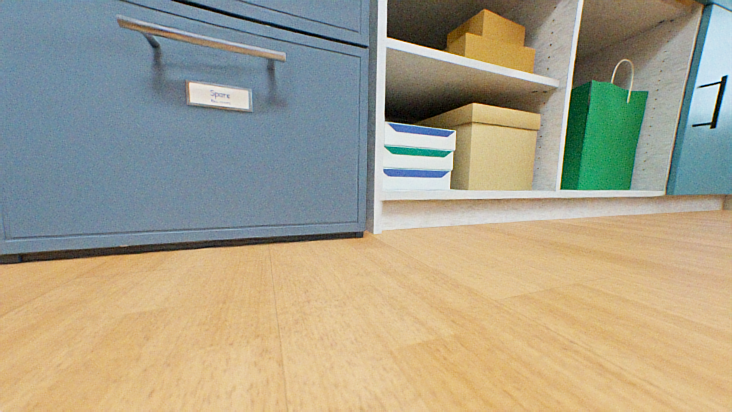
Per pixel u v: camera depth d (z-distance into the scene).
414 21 0.950
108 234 0.357
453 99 0.875
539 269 0.343
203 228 0.397
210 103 0.380
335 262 0.357
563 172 0.960
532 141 0.777
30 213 0.328
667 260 0.402
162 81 0.359
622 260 0.394
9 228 0.324
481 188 0.720
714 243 0.530
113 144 0.347
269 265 0.338
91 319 0.209
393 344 0.181
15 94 0.315
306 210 0.453
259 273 0.309
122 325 0.200
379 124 0.526
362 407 0.130
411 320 0.212
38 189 0.328
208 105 0.380
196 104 0.374
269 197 0.427
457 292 0.268
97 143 0.342
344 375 0.151
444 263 0.361
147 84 0.354
